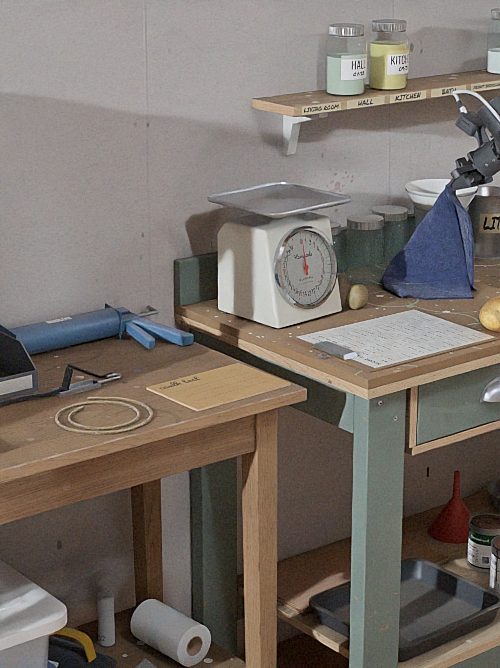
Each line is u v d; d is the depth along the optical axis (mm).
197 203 3064
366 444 2745
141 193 2978
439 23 3340
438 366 2761
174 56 2949
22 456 2393
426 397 2807
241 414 2606
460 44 3392
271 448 2713
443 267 3154
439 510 3672
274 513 2754
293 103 3024
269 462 2718
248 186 3131
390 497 2810
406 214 3251
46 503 2458
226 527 3252
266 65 3086
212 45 2996
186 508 3233
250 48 3052
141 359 2828
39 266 2878
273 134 3138
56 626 2554
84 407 2595
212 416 2568
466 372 2855
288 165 3180
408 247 3164
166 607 2966
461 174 3015
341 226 3308
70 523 3061
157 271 3044
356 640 2872
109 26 2847
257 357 2951
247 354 2975
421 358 2760
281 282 2900
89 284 2955
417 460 3625
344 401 2771
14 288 2857
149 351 2872
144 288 3035
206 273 3090
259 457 2701
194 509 3222
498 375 2911
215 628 3301
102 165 2909
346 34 3066
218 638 3313
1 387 2623
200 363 2807
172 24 2929
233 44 3025
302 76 3148
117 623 3068
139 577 3103
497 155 2991
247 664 2857
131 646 2982
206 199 3075
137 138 2942
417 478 3639
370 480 2768
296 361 2811
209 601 3272
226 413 2585
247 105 3081
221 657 2942
